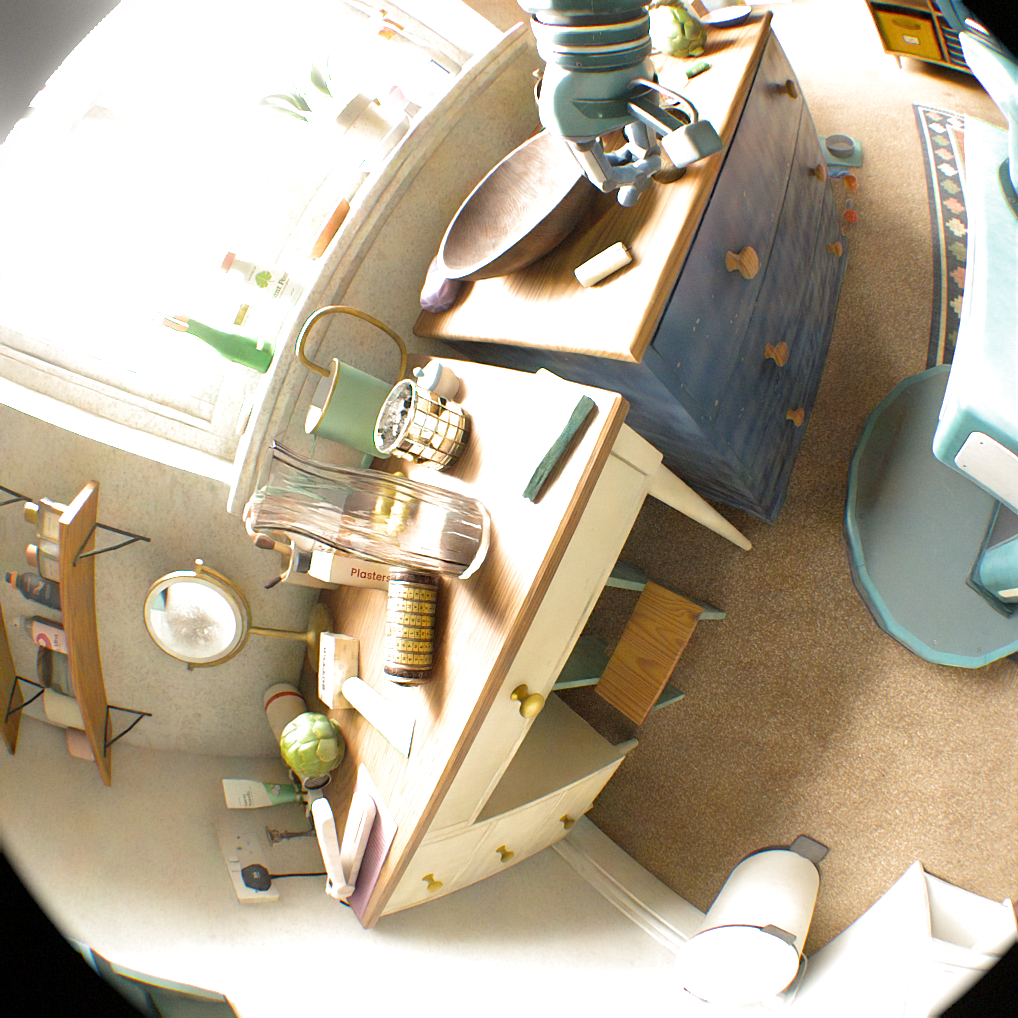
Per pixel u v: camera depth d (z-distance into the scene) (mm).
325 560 386
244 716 614
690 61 335
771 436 654
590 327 334
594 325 332
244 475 488
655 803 842
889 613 464
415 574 373
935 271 590
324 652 491
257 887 333
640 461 392
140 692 433
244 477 489
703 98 303
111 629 382
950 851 277
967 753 371
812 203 529
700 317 374
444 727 352
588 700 1065
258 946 233
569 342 350
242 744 620
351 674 482
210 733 559
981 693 398
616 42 99
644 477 407
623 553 1115
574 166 215
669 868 743
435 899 537
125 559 394
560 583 374
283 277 459
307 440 577
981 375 91
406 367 600
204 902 244
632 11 83
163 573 451
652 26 289
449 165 537
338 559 381
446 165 534
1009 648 280
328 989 223
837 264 749
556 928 547
